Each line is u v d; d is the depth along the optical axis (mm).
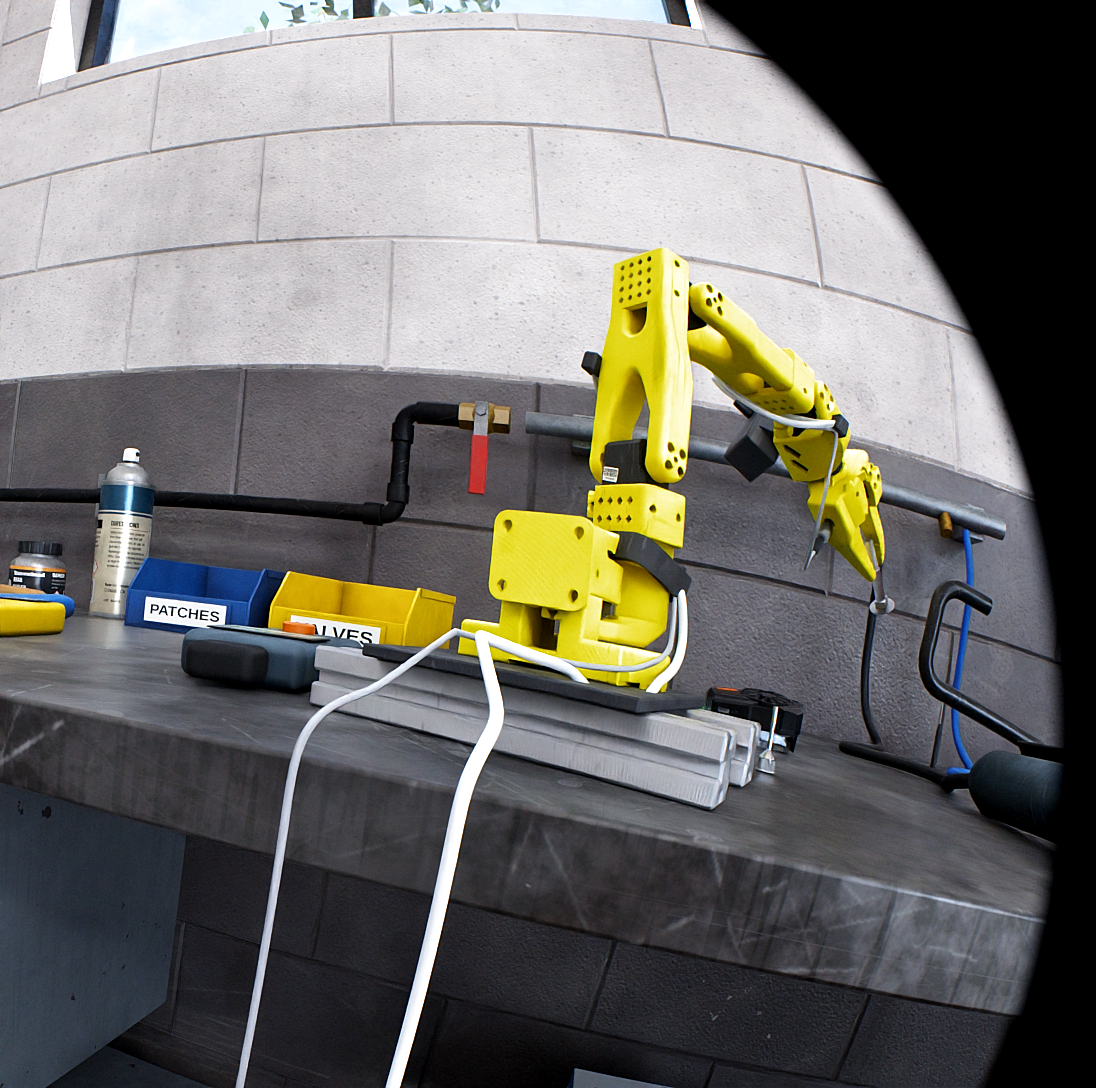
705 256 696
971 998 154
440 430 926
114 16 1205
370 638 740
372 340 951
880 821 264
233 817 300
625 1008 875
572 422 778
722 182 653
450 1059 1007
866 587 661
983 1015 571
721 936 211
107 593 977
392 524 977
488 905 254
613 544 363
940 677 611
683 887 218
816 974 192
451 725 346
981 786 299
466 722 340
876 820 266
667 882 221
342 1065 1092
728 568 761
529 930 939
